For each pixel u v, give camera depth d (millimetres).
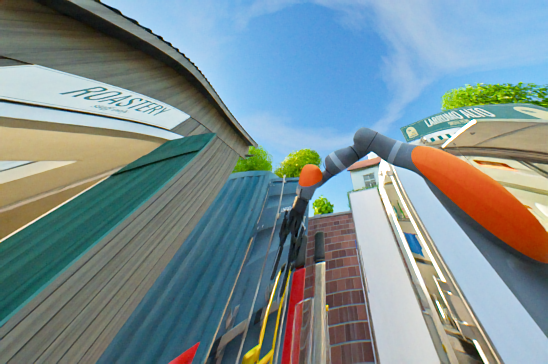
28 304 1264
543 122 1389
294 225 514
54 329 1329
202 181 1775
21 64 1273
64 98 1295
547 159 1868
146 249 1517
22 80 1251
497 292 1259
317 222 3891
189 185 1679
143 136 1478
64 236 1104
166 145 1503
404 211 2857
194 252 2521
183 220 1665
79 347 1402
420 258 2636
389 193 3228
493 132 1597
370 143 635
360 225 2535
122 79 1446
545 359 1179
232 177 3244
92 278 1375
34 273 1018
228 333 1948
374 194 2824
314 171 656
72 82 1324
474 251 1335
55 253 1053
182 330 2142
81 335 1396
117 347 2313
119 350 2302
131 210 1091
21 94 1239
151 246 1534
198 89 1919
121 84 1435
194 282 2334
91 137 1741
